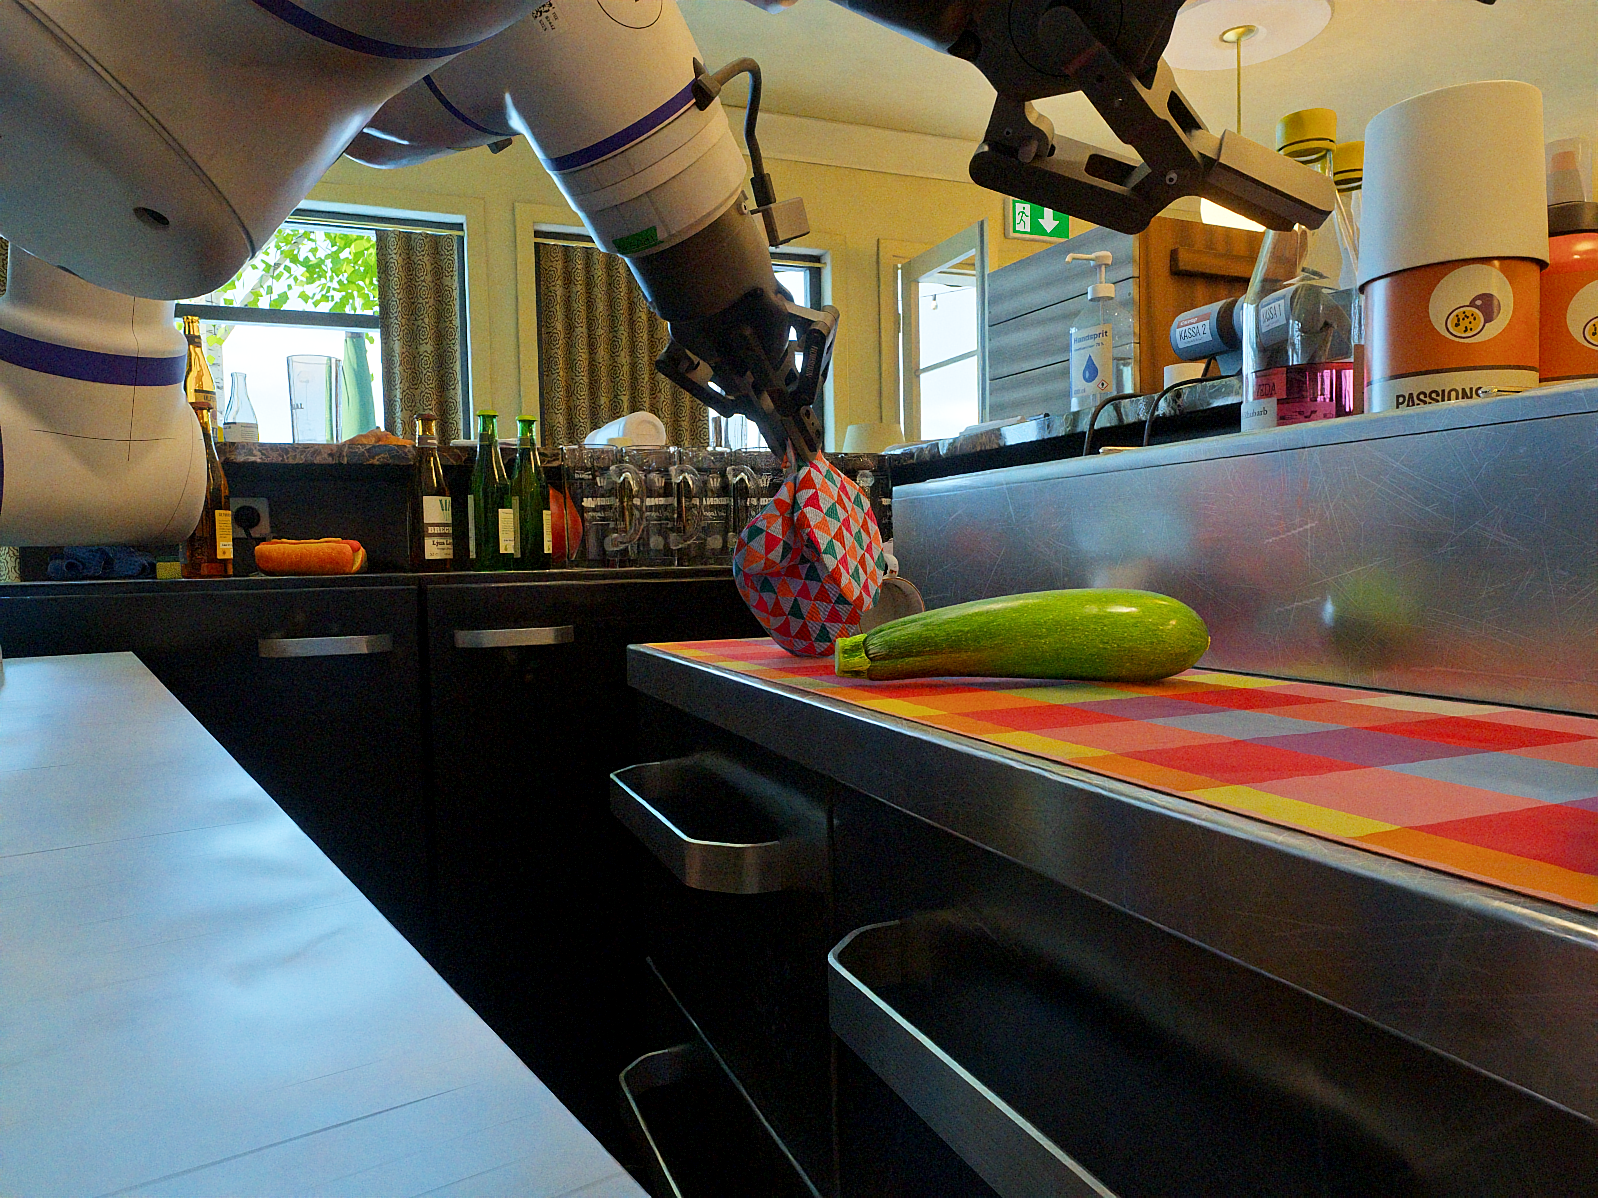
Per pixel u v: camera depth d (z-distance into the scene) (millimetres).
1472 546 490
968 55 318
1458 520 496
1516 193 536
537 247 4239
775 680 631
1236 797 312
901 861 479
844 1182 552
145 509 1028
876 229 4678
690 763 789
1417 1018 235
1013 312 1656
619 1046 1501
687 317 604
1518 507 470
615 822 1488
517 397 4133
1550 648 460
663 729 857
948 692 560
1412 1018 236
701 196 555
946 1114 351
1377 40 3850
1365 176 586
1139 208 332
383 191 3911
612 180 540
